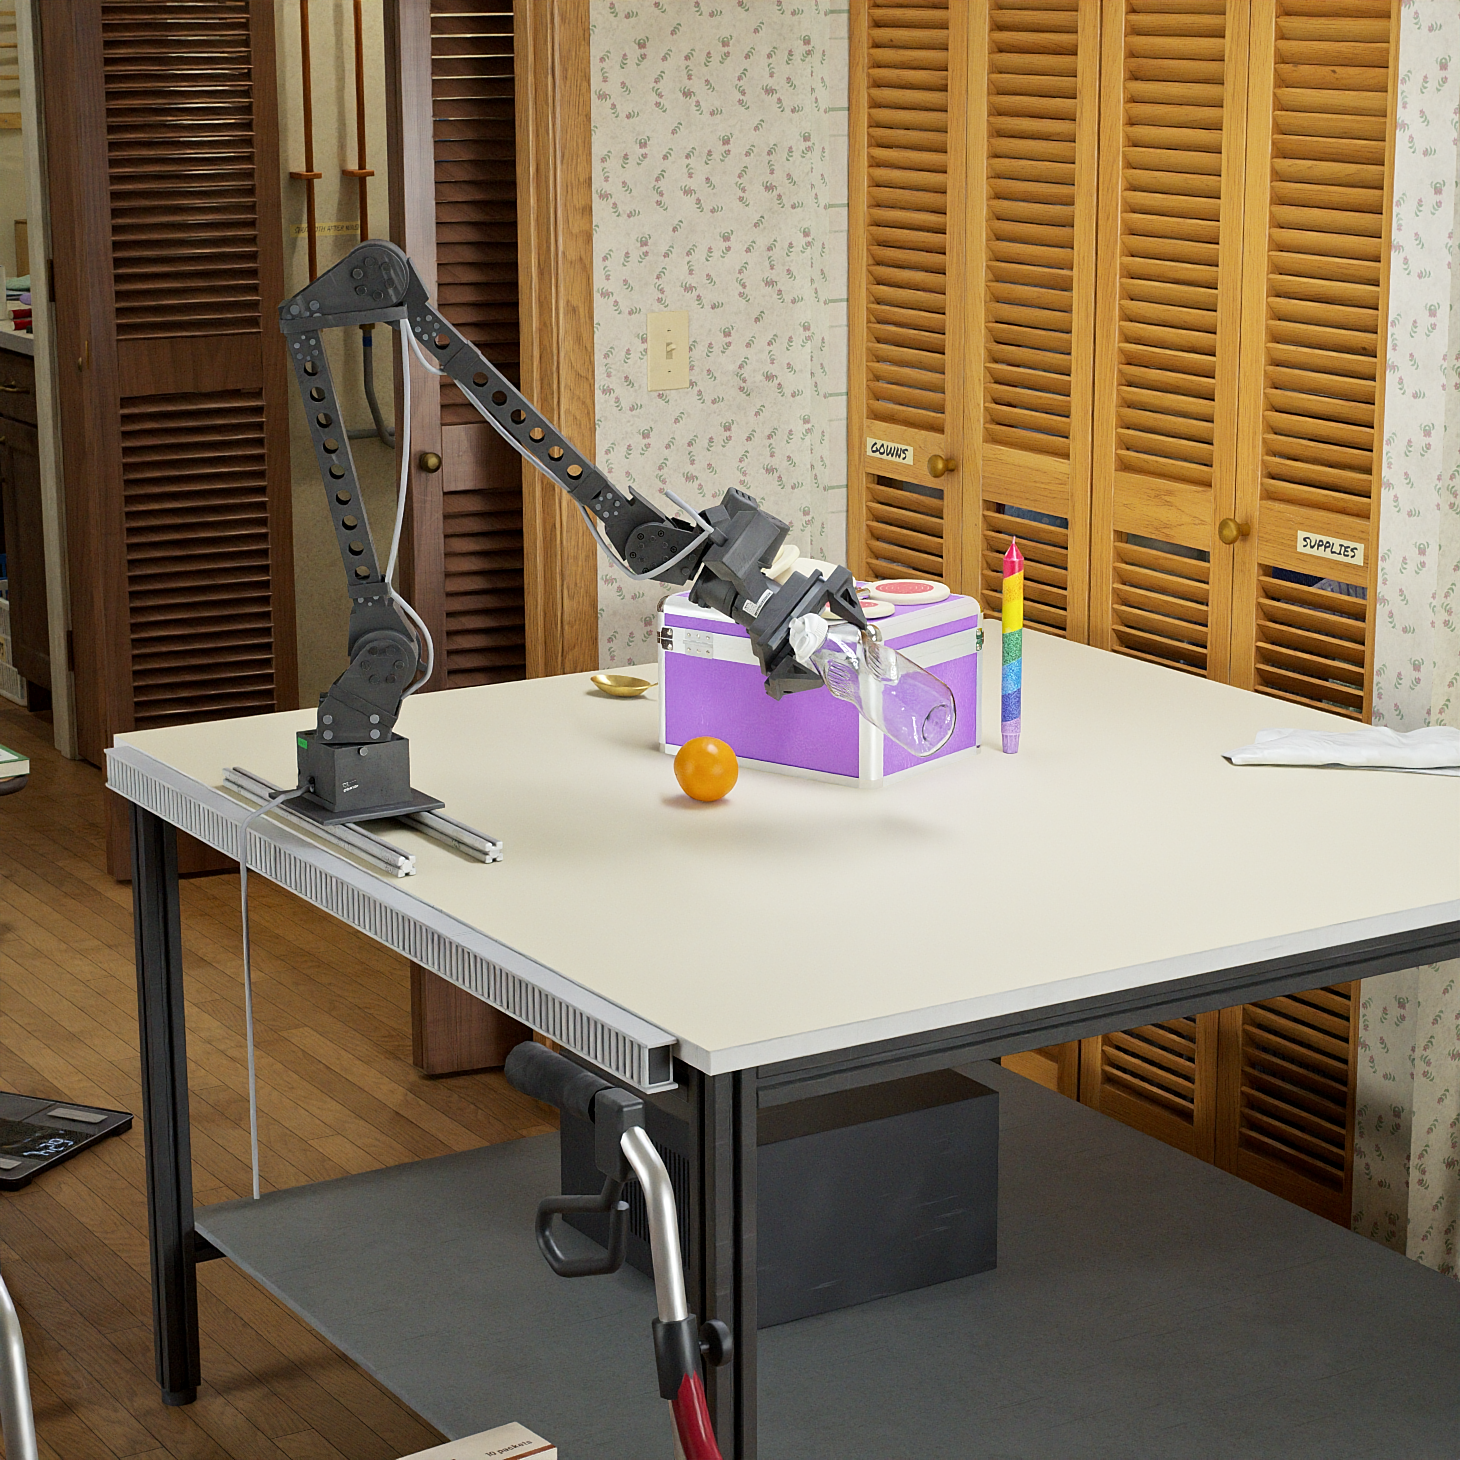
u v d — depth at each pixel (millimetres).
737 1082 2774
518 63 4680
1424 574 3881
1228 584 4235
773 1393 3489
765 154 4845
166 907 3872
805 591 3370
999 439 4649
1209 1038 4386
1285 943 3052
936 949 3008
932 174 4686
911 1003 2855
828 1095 3756
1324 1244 3882
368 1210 4001
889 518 4908
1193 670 4323
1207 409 4241
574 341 4722
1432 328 3818
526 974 2950
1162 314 4295
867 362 4888
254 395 6150
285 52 6230
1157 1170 4120
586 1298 3737
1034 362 4553
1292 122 4036
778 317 4912
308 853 3349
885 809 3497
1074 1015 2960
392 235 4881
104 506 6063
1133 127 4289
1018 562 3683
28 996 5584
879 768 3580
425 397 4905
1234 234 4140
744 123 4816
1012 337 4587
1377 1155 4081
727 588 3391
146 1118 3943
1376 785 3587
